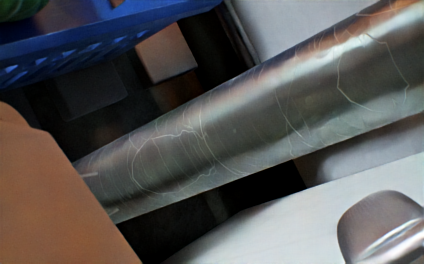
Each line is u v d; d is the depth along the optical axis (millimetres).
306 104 232
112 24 648
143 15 676
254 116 249
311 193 847
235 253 712
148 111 1035
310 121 235
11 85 758
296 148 250
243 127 253
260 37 1010
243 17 1017
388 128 926
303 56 234
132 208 322
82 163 341
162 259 974
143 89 1041
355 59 215
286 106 238
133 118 1013
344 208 678
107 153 323
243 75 261
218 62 1078
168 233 993
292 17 963
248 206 1105
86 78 859
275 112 242
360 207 172
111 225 51
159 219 990
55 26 846
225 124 259
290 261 577
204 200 1052
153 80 926
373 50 210
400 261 150
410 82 207
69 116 837
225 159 268
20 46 580
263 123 247
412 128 904
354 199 696
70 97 836
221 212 1066
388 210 161
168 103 1063
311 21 945
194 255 810
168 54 955
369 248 154
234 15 953
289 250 616
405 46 203
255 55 956
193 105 279
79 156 938
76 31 620
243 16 1016
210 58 1085
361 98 219
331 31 229
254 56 955
